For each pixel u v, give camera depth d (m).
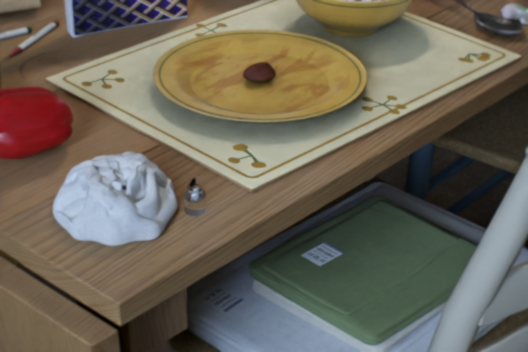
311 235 1.249
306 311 1.175
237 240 0.890
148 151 0.993
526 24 1.241
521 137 1.584
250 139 1.004
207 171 0.965
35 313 0.847
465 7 1.247
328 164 0.979
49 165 0.967
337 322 1.138
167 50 1.152
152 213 0.875
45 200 0.922
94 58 1.143
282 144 0.998
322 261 1.205
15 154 0.942
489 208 2.130
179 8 1.221
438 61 1.147
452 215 1.356
